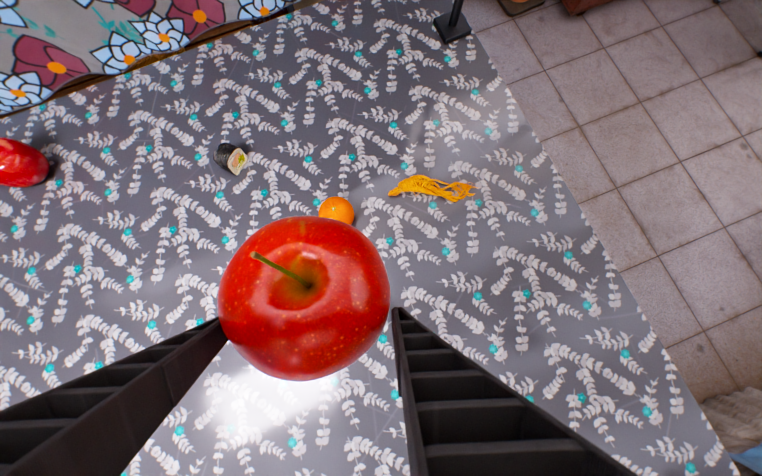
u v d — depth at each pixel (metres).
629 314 0.441
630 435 0.408
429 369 0.084
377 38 0.548
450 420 0.061
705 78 1.524
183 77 0.539
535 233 0.468
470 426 0.062
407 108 0.517
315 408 0.423
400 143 0.504
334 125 0.513
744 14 1.598
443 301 0.449
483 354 0.433
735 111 1.483
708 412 1.154
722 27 1.584
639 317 0.439
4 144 0.442
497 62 1.567
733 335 1.271
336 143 0.506
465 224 0.473
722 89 1.510
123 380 0.085
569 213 0.474
